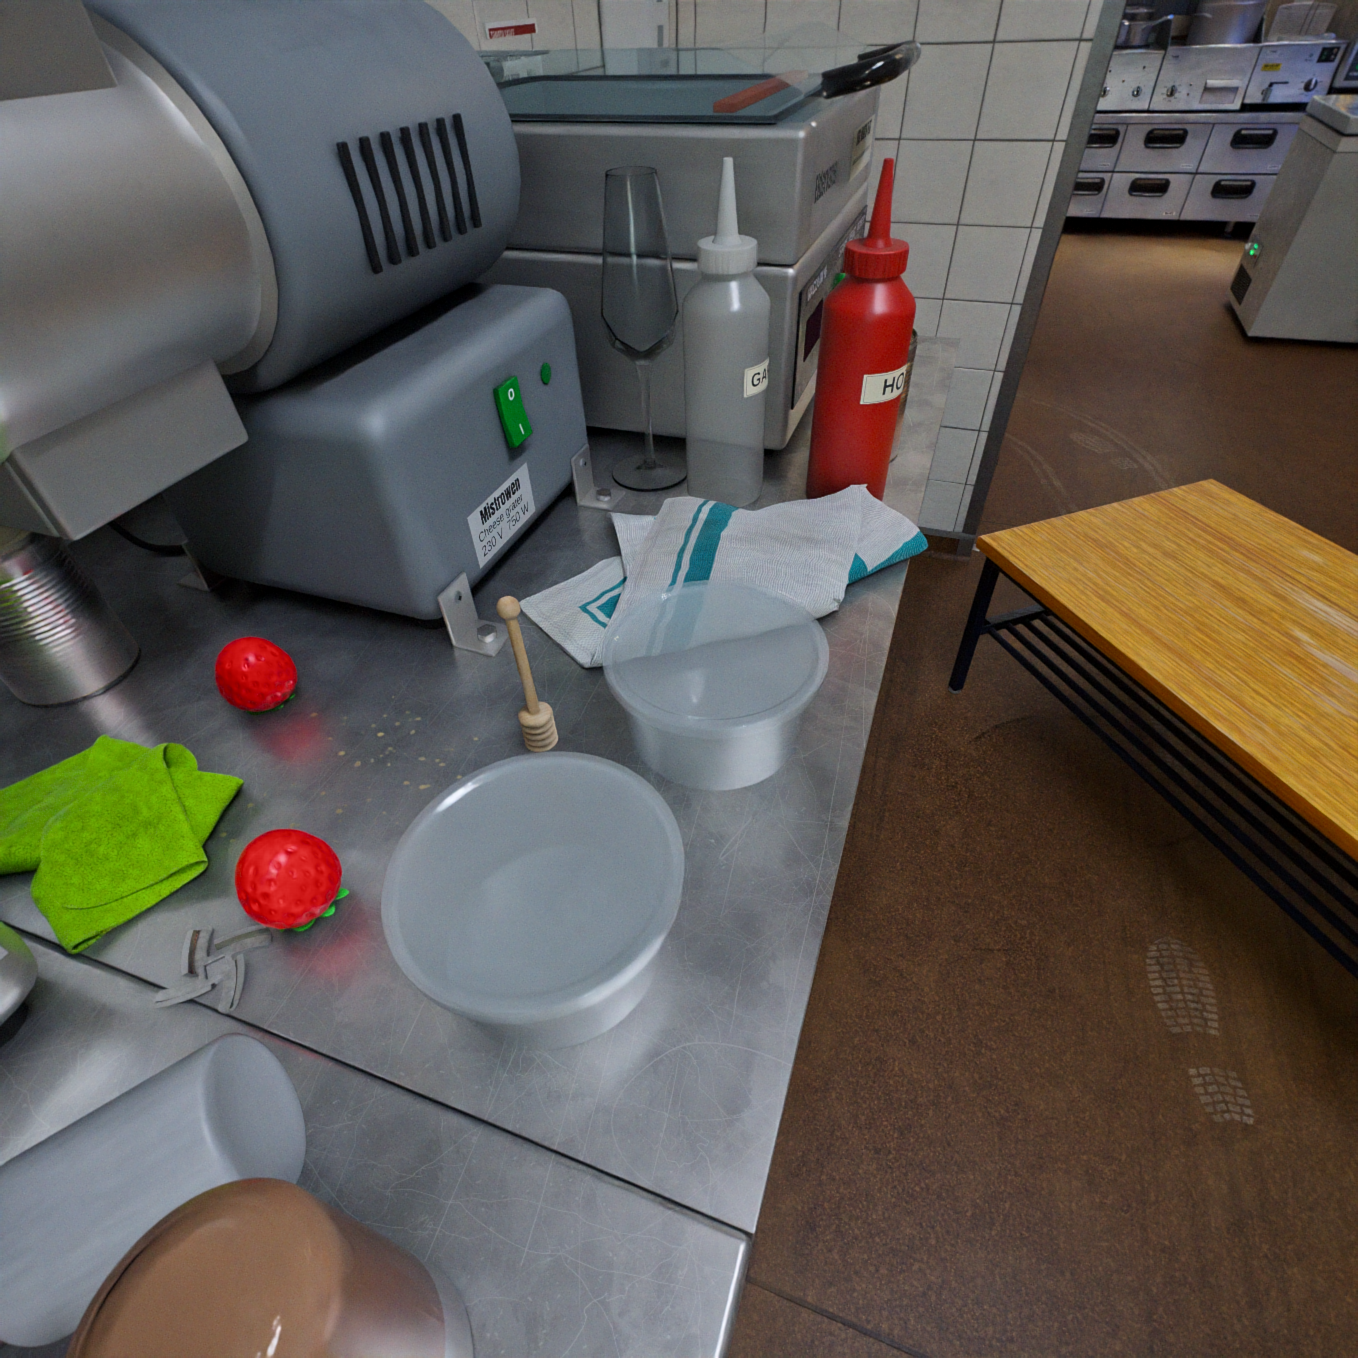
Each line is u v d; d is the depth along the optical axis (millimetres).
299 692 499
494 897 381
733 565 530
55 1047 334
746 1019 332
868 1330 933
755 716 469
